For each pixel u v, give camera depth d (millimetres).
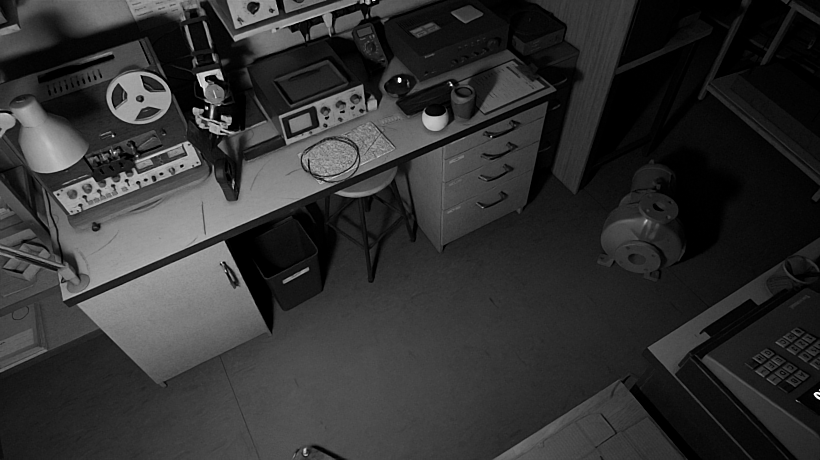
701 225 2695
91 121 1597
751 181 2859
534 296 2489
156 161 1800
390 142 2000
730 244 2616
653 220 2170
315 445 2119
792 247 2588
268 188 1884
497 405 2185
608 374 2243
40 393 2298
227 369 2333
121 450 2136
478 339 2370
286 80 2007
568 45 2394
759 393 1056
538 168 2876
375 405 2208
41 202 2140
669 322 2376
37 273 2111
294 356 2358
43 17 1706
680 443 1353
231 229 1780
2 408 2263
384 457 2080
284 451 2110
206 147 1817
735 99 3043
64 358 2397
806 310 1186
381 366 2312
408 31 2301
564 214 2778
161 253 1730
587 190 2871
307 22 2135
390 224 2788
